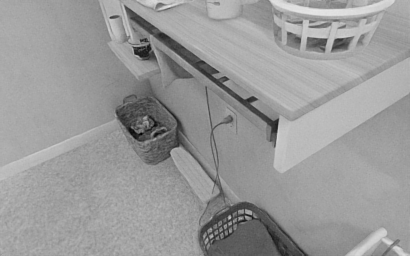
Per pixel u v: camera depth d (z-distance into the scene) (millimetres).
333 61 372
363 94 404
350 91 376
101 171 1842
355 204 757
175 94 1679
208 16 526
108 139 2070
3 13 1394
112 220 1565
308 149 405
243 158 1243
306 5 450
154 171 1807
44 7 1473
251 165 1204
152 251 1416
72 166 1895
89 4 1581
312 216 965
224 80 488
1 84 1559
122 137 2075
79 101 1864
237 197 1512
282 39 390
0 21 1405
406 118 536
